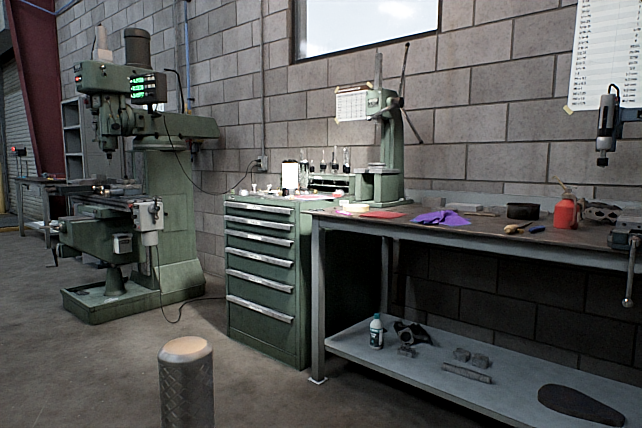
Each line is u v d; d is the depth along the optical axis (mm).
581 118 1908
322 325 2085
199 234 4173
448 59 2296
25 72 6113
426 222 1598
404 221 1687
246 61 3433
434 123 2391
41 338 2621
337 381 2125
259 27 3287
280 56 3163
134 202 2763
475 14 2177
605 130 1407
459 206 2066
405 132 2517
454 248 2381
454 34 2260
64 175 5815
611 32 1801
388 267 2507
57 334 2682
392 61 2529
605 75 1830
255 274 2404
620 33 1781
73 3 5743
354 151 2788
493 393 1680
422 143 2451
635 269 1188
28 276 4000
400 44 2482
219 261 3984
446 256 2419
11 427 1752
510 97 2102
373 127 2667
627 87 1783
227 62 3600
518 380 1780
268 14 3210
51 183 5196
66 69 6163
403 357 1984
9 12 5898
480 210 2066
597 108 1862
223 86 3675
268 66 3263
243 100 3513
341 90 2806
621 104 1803
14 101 8048
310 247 2187
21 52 6055
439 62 2332
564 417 1525
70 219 2854
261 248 2337
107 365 2281
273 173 3352
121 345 2527
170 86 4263
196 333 2705
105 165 4987
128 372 2207
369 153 2708
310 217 2166
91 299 3055
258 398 1971
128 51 3089
